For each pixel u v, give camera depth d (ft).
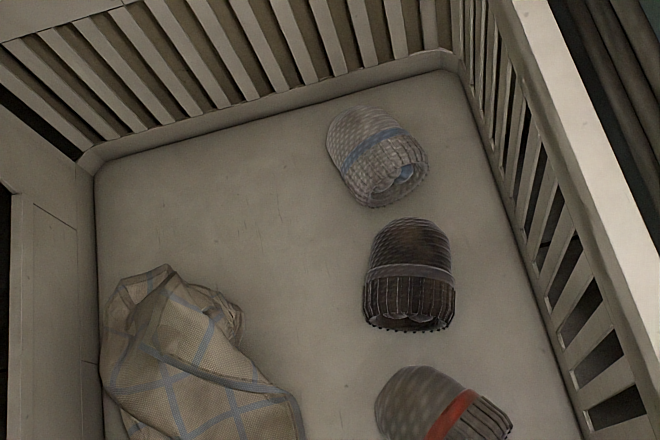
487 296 1.587
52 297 1.598
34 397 1.427
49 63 1.860
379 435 1.515
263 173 1.854
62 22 1.444
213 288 1.749
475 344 1.549
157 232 1.853
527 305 1.558
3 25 1.421
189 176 1.903
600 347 2.344
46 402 1.465
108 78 1.965
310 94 1.871
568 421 1.443
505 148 2.721
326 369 1.601
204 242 1.809
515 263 1.603
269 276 1.728
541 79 0.864
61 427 1.495
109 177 1.962
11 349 1.404
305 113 1.903
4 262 3.029
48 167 1.738
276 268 1.733
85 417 1.603
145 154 1.967
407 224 1.549
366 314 1.514
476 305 1.584
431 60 1.825
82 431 1.576
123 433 1.647
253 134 1.913
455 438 1.317
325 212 1.766
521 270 1.594
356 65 2.121
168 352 1.445
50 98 2.011
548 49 0.869
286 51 1.994
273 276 1.726
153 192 1.908
